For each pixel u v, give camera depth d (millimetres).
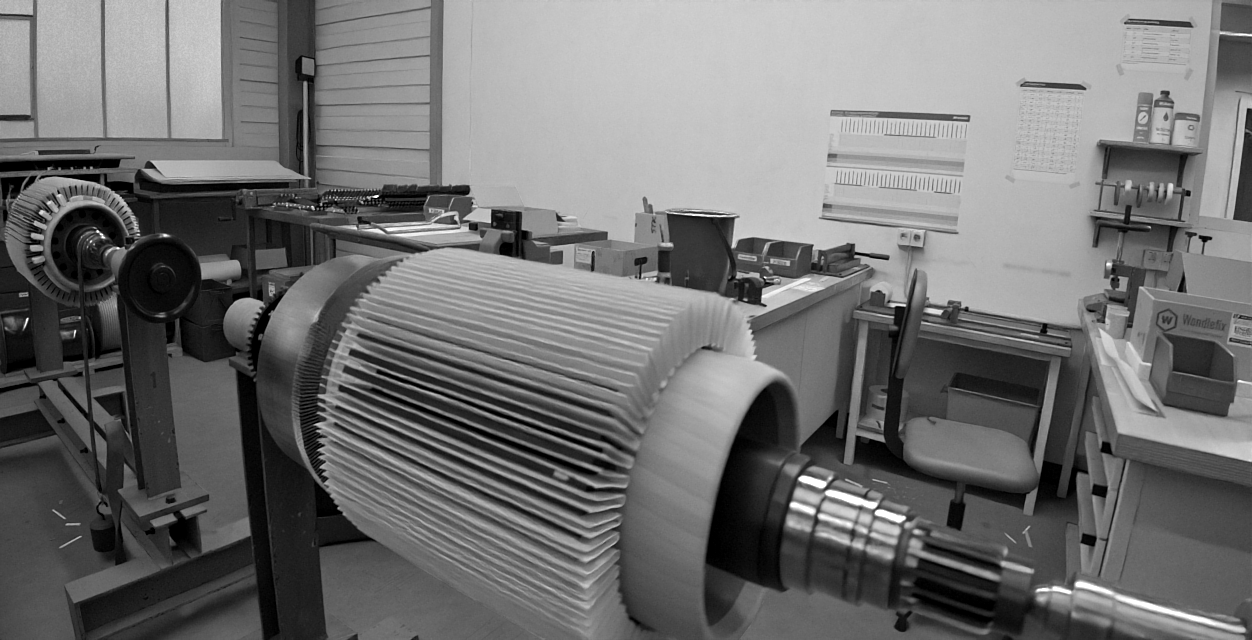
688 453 591
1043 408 2731
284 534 1222
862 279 3261
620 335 634
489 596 678
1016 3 2941
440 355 699
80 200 1977
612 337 642
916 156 3291
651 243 3087
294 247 6182
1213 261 1900
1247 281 1801
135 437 1774
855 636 2017
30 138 4276
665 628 629
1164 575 1363
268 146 5897
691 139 3971
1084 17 2792
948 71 3153
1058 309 3022
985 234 3162
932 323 2953
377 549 2305
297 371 860
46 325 2581
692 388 633
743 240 3096
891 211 3395
